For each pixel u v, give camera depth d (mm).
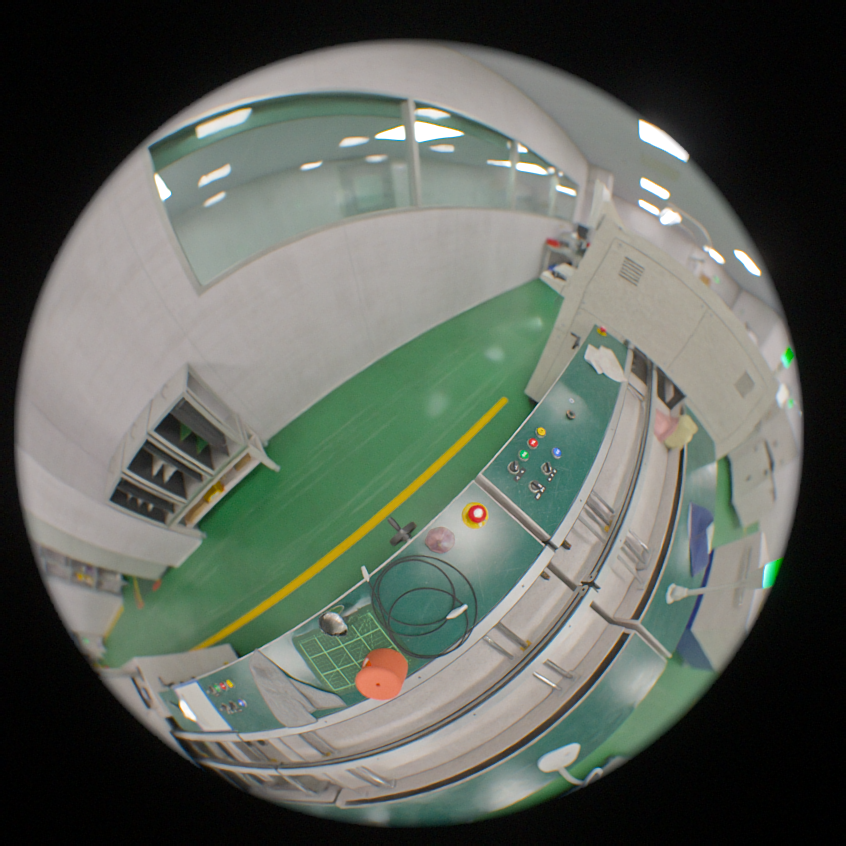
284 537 1275
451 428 1614
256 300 969
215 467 1077
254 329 1081
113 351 386
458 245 1653
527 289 2818
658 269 357
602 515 468
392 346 2088
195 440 1004
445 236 1491
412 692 312
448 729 180
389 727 235
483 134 684
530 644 326
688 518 312
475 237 1683
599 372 642
